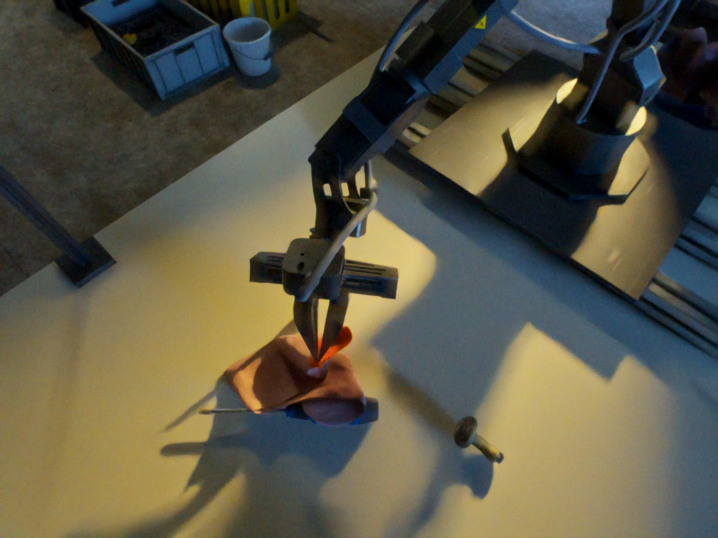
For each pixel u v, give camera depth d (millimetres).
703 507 455
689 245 615
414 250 621
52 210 1684
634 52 432
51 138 1890
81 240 1613
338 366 523
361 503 455
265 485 463
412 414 503
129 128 1927
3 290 1501
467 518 449
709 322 523
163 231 633
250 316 565
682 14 1216
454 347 546
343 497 458
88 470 468
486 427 496
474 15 334
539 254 619
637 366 535
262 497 457
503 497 459
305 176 692
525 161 638
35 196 1720
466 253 619
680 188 626
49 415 497
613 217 597
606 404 511
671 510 454
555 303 579
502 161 650
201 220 645
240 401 508
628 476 470
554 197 614
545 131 632
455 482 466
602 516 451
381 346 545
